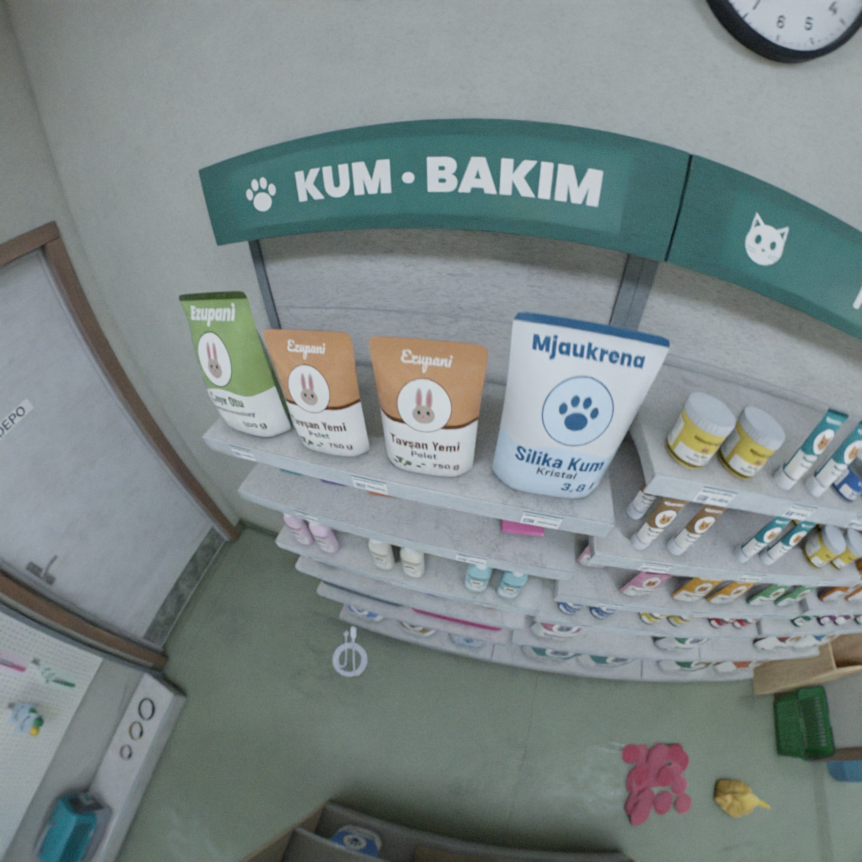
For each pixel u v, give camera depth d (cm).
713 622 72.7
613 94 31.1
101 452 111.2
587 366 36.3
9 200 42.5
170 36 29.1
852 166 18.5
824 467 29.9
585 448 41.7
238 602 175.2
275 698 136.8
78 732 75.6
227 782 99.9
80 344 92.3
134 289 86.7
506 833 88.2
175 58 33.3
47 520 85.1
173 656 145.1
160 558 150.0
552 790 101.4
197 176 55.9
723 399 49.6
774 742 84.8
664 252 37.0
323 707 135.7
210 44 32.0
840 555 39.3
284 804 96.7
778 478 34.4
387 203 44.0
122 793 73.1
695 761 94.6
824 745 64.9
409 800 102.9
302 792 102.5
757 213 26.8
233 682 140.2
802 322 39.4
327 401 49.5
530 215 40.1
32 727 49.5
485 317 64.7
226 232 52.6
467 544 67.5
